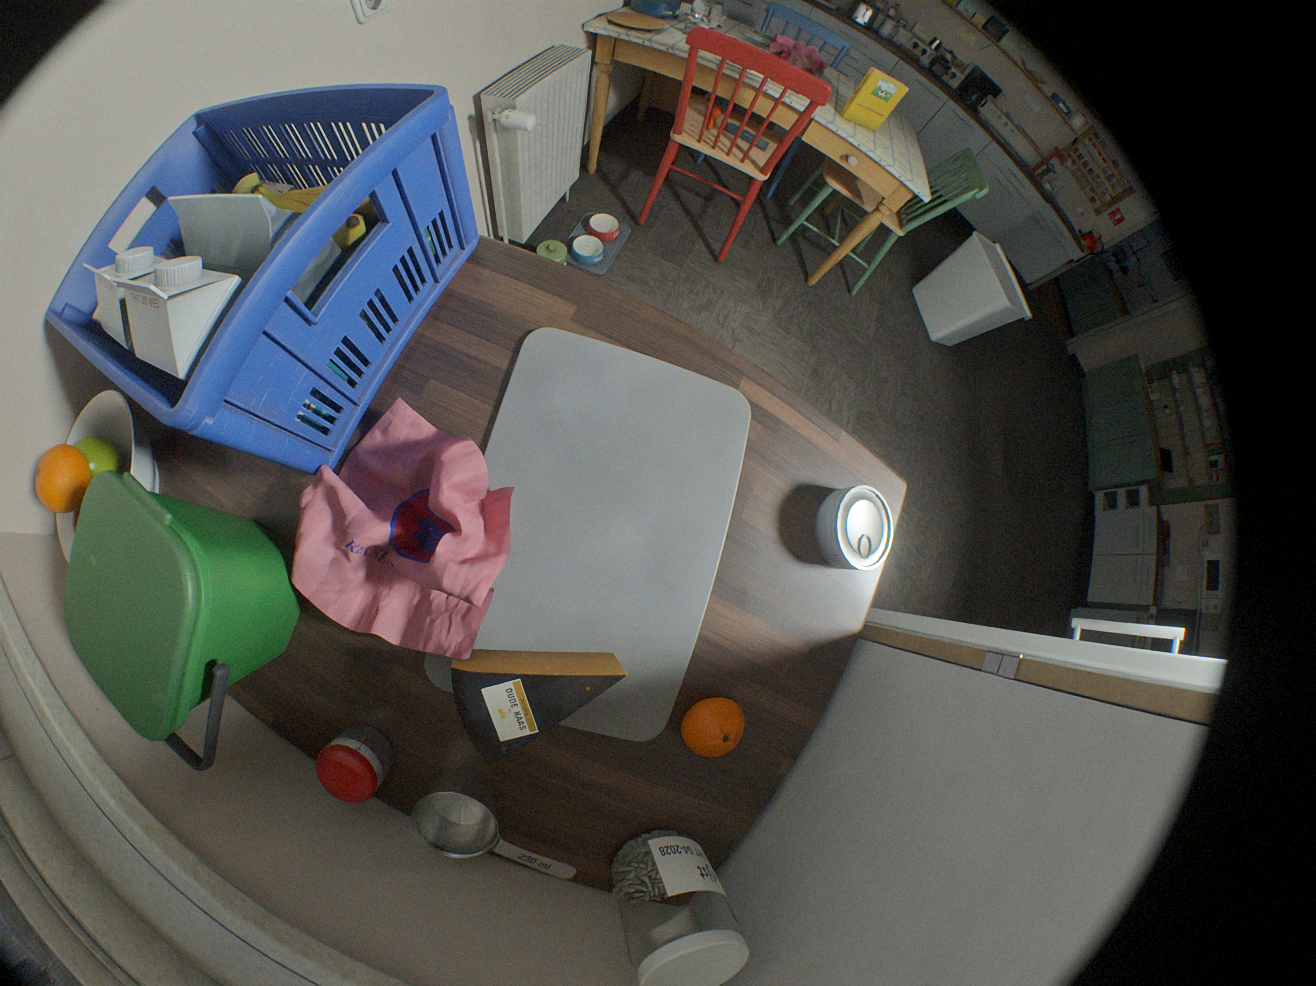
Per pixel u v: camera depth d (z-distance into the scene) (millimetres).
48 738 122
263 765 297
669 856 292
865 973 116
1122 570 802
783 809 340
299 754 346
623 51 666
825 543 344
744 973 212
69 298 180
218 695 207
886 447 1288
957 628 696
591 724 346
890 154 563
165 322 136
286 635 334
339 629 351
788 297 1306
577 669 295
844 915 180
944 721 214
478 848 301
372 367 330
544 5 432
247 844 203
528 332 364
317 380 267
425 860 300
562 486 354
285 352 219
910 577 1269
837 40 475
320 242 182
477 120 666
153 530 172
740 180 1332
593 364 359
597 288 367
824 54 857
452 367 361
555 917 286
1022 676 154
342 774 285
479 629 349
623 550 353
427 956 190
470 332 363
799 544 359
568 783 348
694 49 488
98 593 169
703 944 183
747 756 351
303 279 216
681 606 352
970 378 1318
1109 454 1047
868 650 353
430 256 298
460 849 303
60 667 182
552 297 366
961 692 210
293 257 171
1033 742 117
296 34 187
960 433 1302
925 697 248
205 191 271
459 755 348
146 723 167
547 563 351
